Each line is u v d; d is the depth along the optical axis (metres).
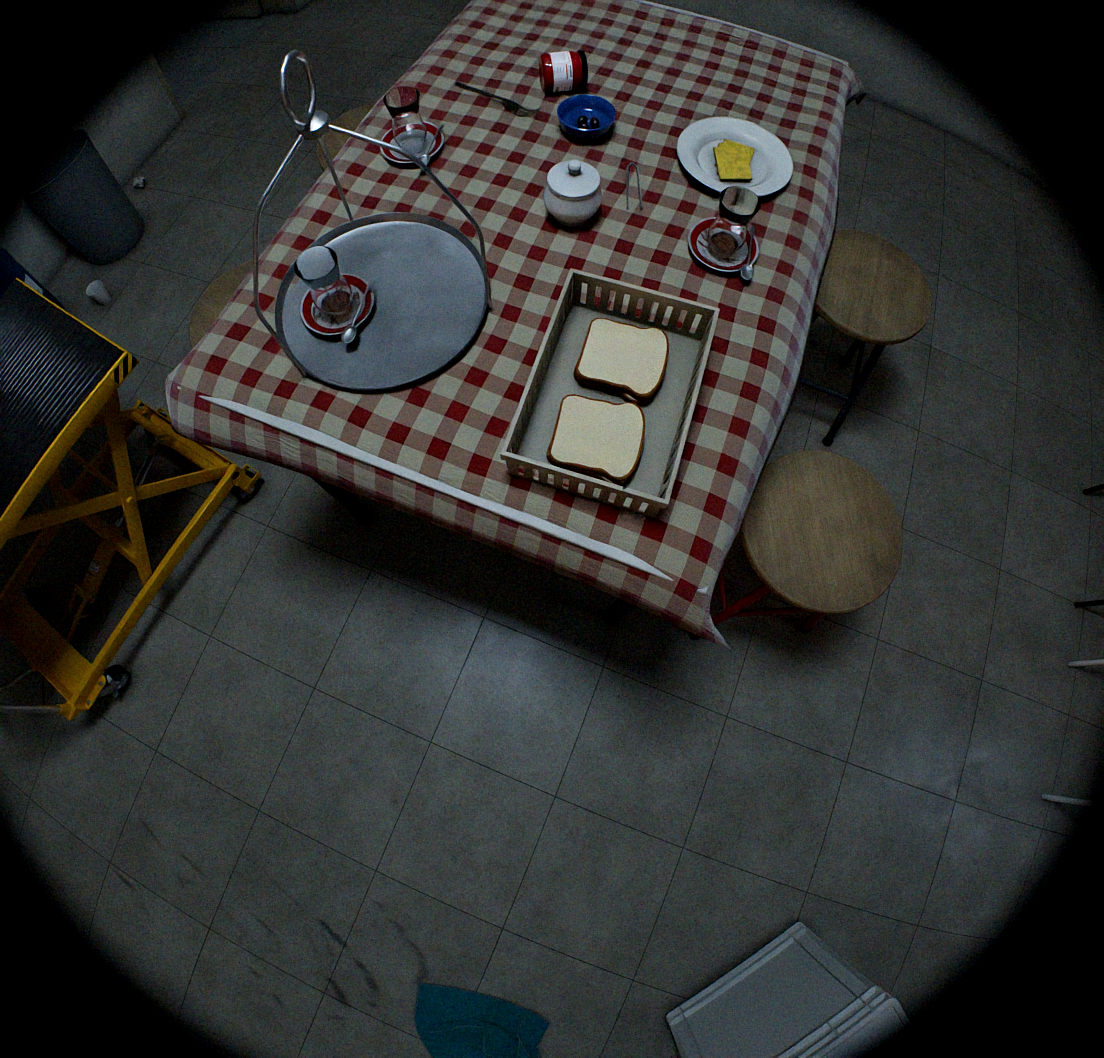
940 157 1.875
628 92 0.910
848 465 1.014
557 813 1.254
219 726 1.309
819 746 1.289
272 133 1.904
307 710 1.322
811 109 0.895
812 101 0.903
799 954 1.068
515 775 1.279
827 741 1.292
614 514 0.678
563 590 1.403
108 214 1.593
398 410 0.723
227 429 0.750
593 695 1.330
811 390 1.564
